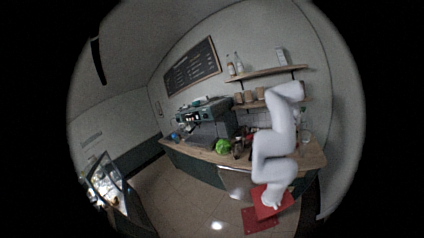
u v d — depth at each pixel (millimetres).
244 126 1001
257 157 238
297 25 257
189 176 1627
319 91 455
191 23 793
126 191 581
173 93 1706
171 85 1654
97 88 569
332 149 312
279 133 220
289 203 184
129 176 1547
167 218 608
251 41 685
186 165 1321
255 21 518
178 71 1403
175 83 1561
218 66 992
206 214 748
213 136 958
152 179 1557
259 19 478
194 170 1221
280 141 209
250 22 554
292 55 514
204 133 1074
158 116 2712
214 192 1146
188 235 364
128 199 453
